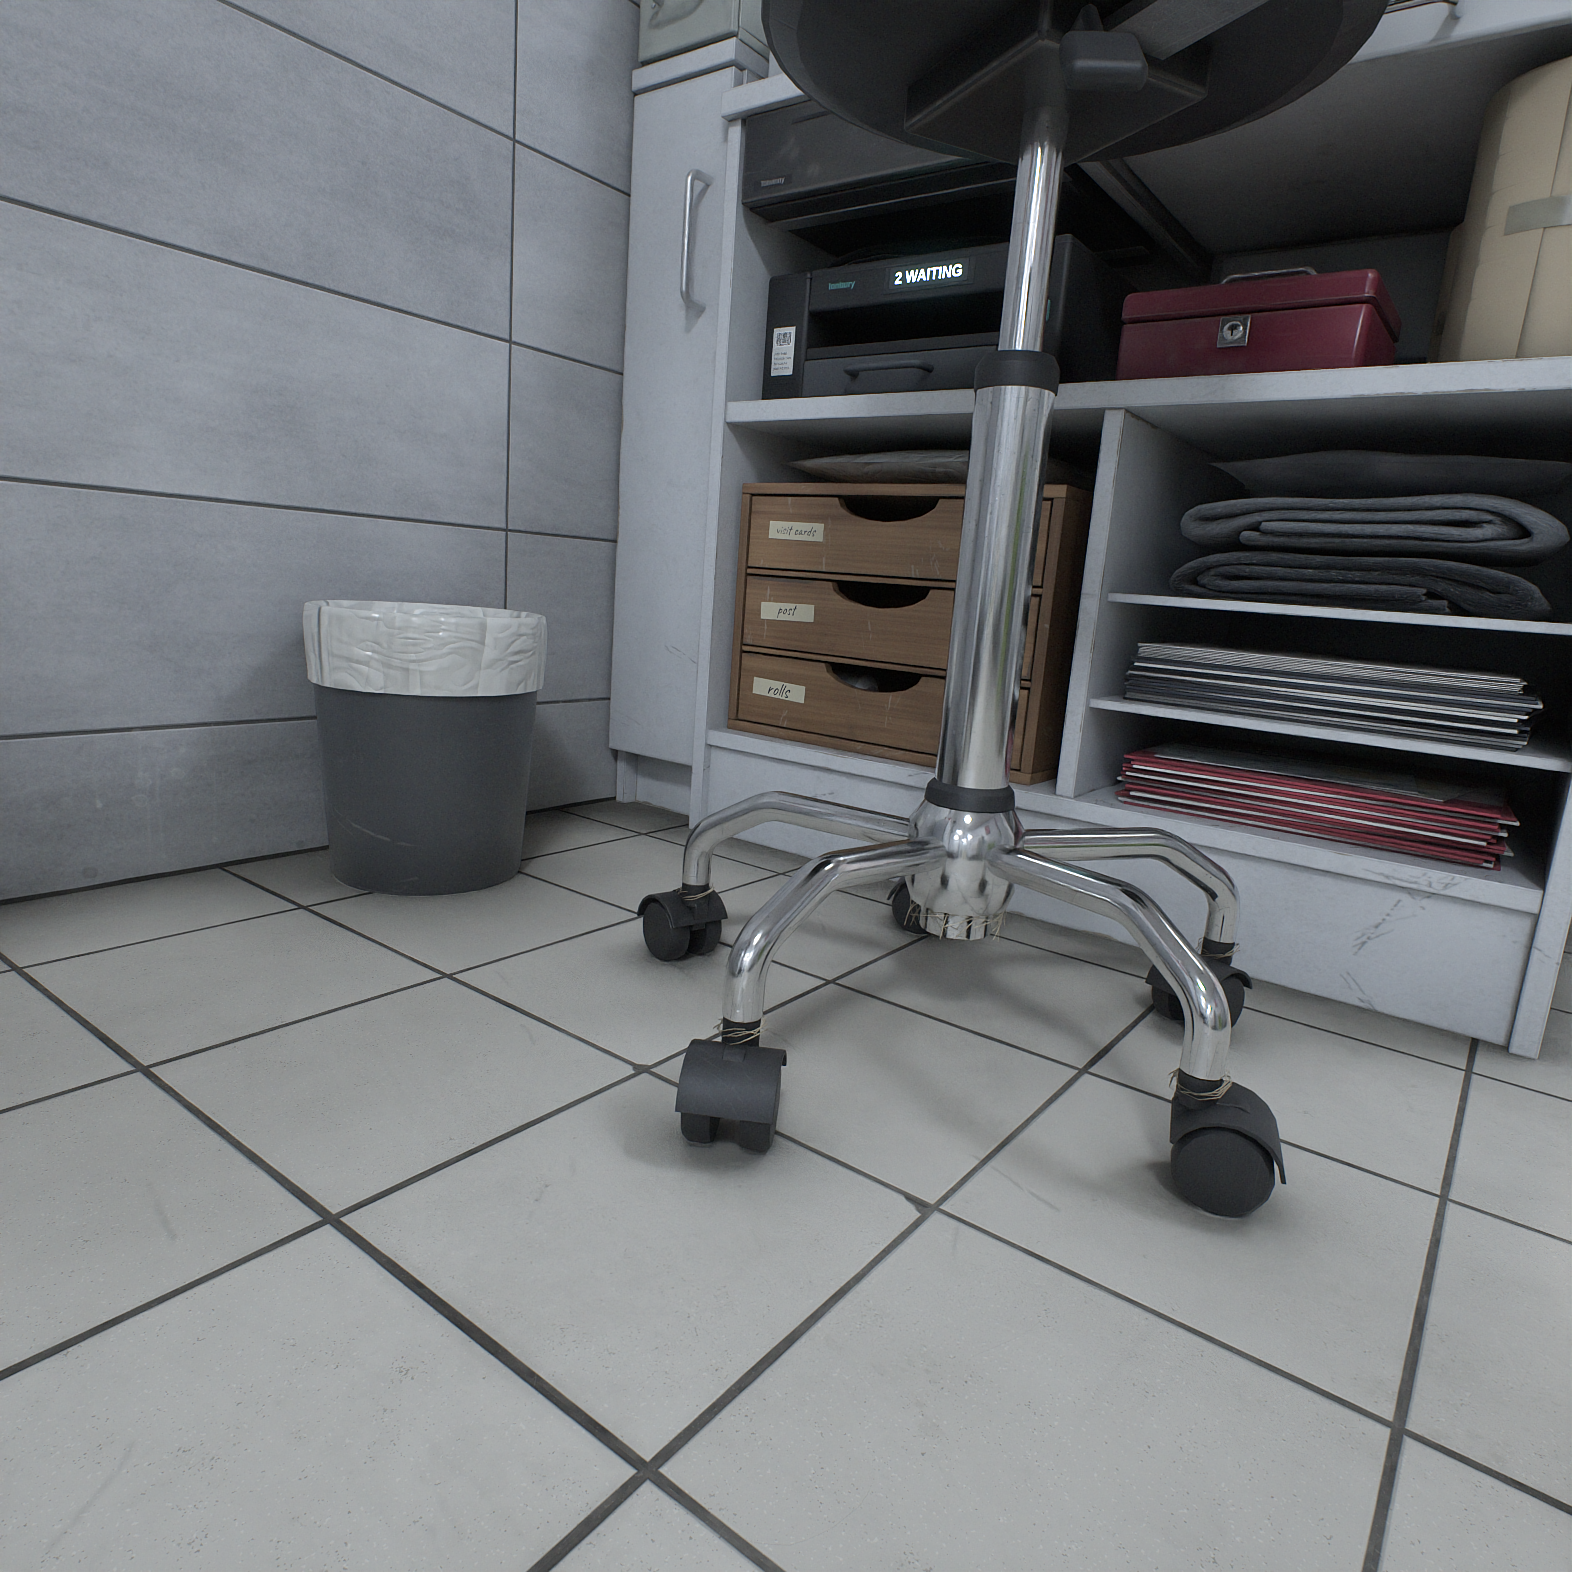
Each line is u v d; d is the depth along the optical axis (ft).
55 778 2.745
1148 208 3.437
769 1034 2.277
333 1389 1.230
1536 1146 2.035
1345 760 3.333
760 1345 1.352
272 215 2.927
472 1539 1.055
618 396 4.069
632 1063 2.096
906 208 3.432
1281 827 2.842
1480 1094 2.245
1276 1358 1.399
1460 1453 1.261
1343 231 3.598
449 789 2.955
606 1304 1.406
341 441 3.205
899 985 2.614
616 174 3.868
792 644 3.768
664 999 2.421
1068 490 3.088
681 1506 1.110
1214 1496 1.173
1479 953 2.525
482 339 3.538
